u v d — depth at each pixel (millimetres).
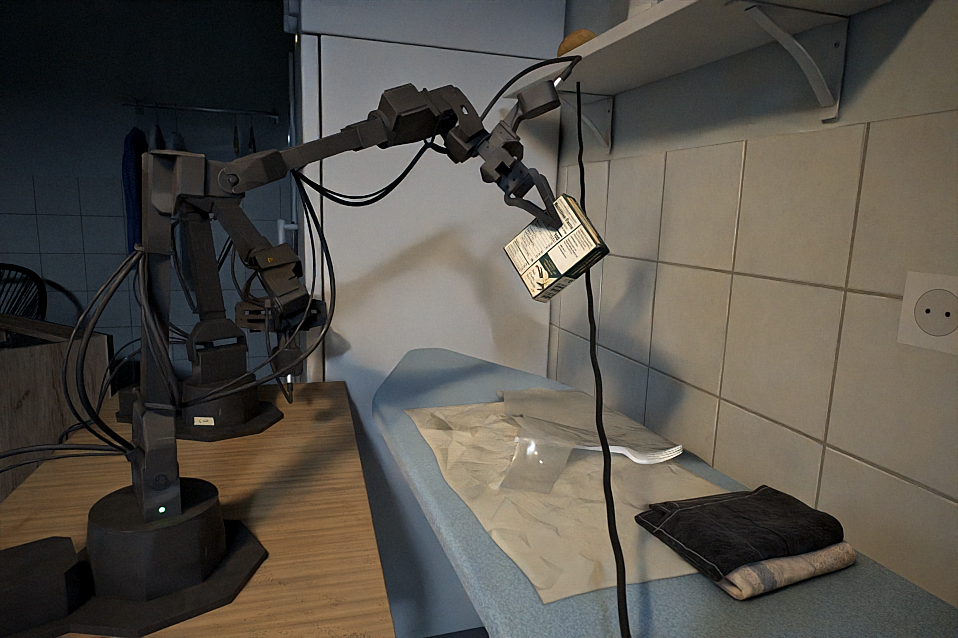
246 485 875
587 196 1382
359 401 1460
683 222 1053
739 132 925
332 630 580
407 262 1436
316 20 1286
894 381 694
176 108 3003
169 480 607
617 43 880
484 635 1697
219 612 601
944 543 645
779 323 853
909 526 681
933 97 649
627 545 580
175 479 610
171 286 3411
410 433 857
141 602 598
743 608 493
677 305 1074
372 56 1332
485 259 1493
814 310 796
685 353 1056
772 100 861
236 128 3057
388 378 1135
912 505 677
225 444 1023
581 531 603
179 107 3004
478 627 1686
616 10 1253
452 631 1651
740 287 925
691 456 806
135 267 2872
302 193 707
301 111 1343
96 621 569
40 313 2509
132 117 3214
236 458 967
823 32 778
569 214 745
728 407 956
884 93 701
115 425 1093
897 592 521
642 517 618
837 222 760
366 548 722
